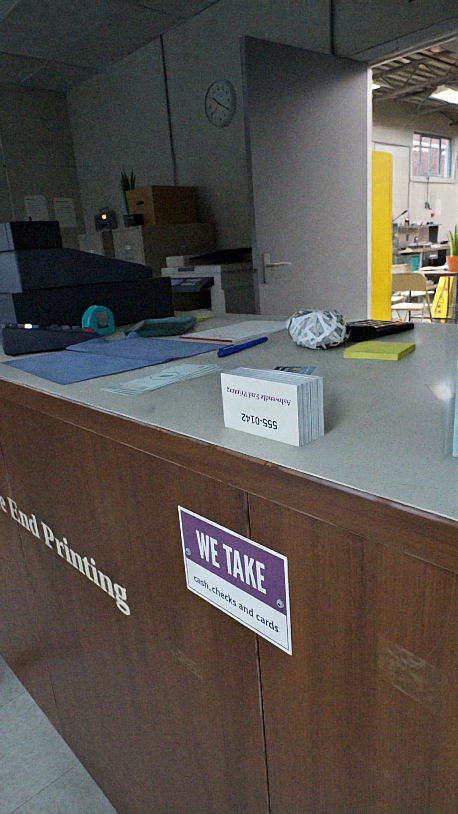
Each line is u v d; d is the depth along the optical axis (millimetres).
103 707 913
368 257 3271
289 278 2851
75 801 1138
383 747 425
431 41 2676
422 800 408
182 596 607
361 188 3064
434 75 7621
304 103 2693
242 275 3271
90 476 711
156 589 651
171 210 3791
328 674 453
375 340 852
